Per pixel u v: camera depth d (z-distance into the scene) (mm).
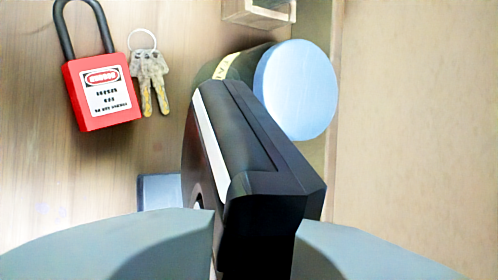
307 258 74
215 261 110
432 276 62
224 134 143
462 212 271
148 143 300
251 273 113
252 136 139
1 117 244
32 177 255
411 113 307
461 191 273
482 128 264
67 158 267
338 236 85
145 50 292
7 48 246
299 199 103
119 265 53
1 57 244
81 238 62
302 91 263
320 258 68
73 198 269
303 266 76
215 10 333
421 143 299
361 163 342
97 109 259
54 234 63
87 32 273
